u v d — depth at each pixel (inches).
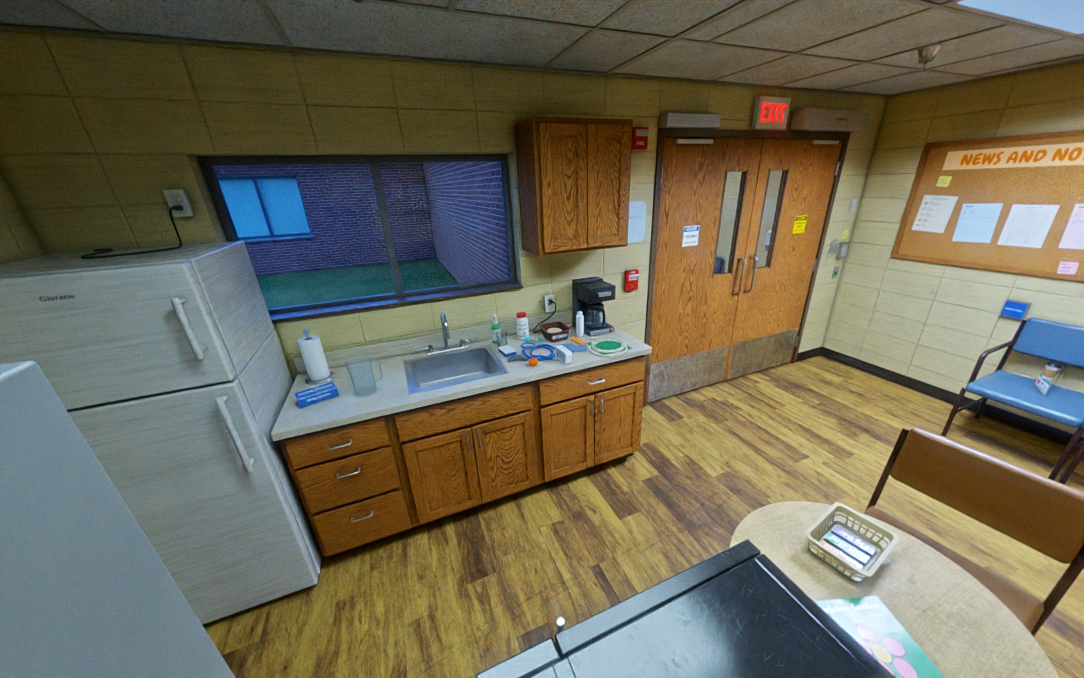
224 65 63.92
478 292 93.98
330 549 76.52
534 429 87.70
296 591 75.07
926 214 124.00
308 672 62.28
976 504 56.45
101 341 49.35
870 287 142.95
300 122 70.32
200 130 65.46
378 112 74.43
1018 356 111.31
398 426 73.19
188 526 61.39
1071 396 96.73
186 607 8.04
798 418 122.52
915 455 62.12
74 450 6.22
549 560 79.32
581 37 66.69
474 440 81.22
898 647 37.47
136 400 53.20
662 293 118.83
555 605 70.79
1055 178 99.14
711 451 109.20
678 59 80.91
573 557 79.76
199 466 59.00
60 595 5.55
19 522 5.20
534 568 77.78
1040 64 95.84
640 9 56.68
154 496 57.96
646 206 105.61
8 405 5.36
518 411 83.17
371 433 71.51
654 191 104.81
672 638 20.54
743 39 70.55
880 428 116.23
